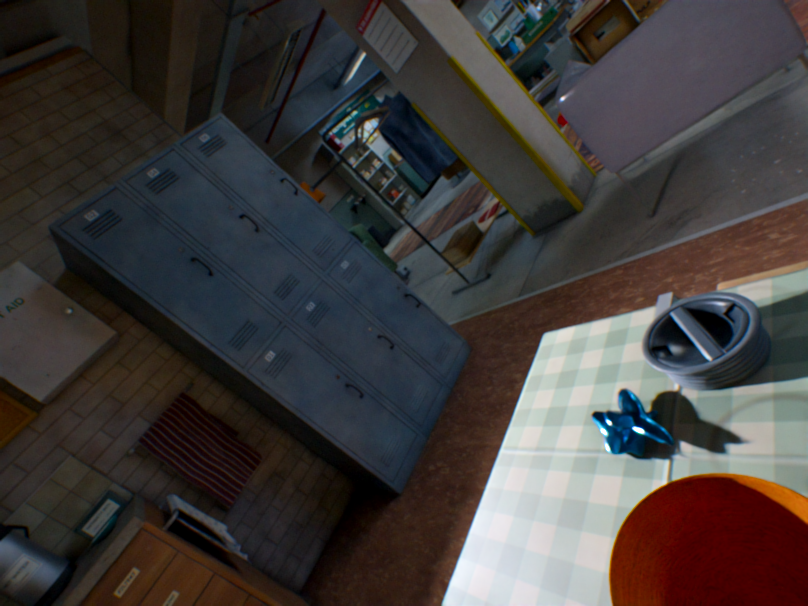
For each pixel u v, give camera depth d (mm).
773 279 360
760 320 310
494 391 1917
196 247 1733
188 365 2003
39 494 1606
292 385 1783
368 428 1910
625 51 1560
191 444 1847
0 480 1568
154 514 1521
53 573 1391
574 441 402
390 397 2013
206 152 1869
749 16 1376
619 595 238
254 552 1933
